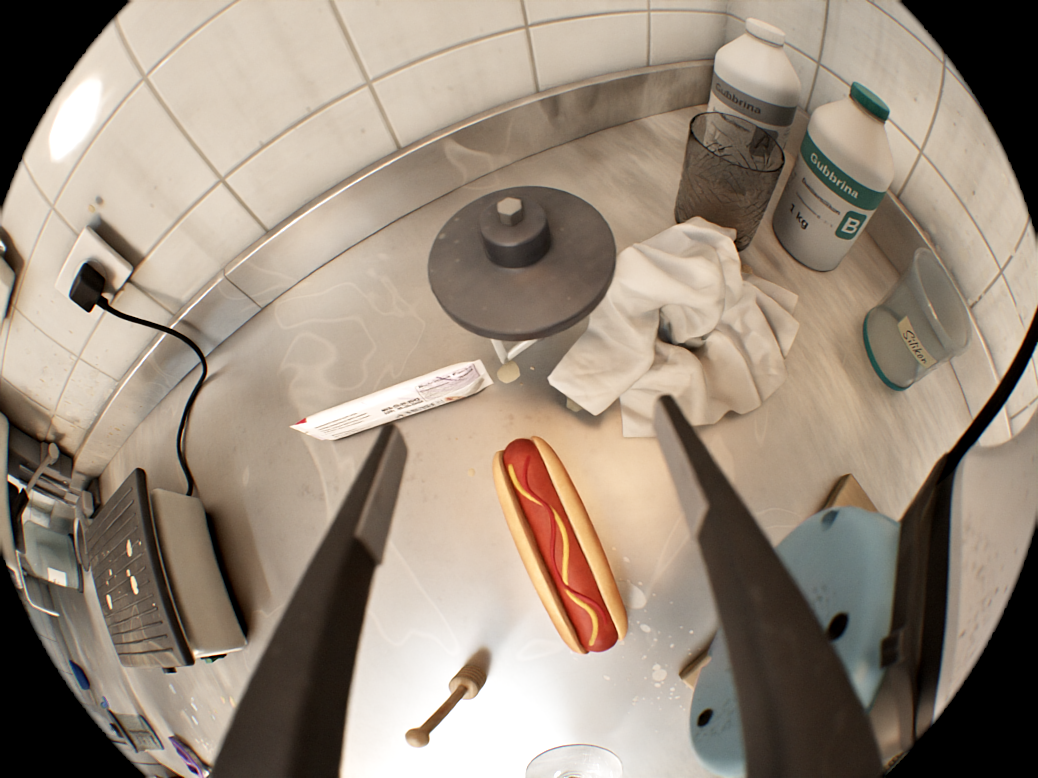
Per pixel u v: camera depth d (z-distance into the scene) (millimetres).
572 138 377
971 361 177
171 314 302
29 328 126
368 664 229
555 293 189
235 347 356
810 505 221
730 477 242
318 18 163
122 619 154
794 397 251
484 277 197
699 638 205
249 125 212
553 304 187
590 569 215
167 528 217
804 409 246
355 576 64
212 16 98
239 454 309
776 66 183
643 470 255
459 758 190
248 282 327
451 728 203
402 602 245
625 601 225
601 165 360
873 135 139
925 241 201
